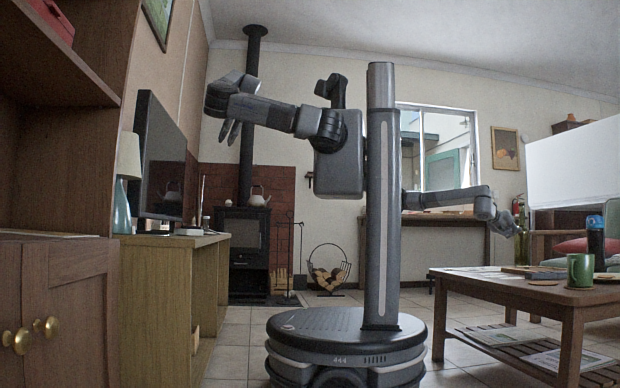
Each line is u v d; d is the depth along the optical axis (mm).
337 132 1175
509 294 1129
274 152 3873
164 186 1455
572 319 831
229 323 2229
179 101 2682
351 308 1581
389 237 1249
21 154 766
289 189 3845
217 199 3733
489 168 4214
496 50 3789
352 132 1285
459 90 4274
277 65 3985
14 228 745
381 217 1261
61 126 788
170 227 1723
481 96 4312
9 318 379
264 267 3129
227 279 2397
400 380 1096
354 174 1276
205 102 1183
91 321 645
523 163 4297
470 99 4283
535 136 4372
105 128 803
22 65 559
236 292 3080
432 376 1398
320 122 1161
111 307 736
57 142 782
